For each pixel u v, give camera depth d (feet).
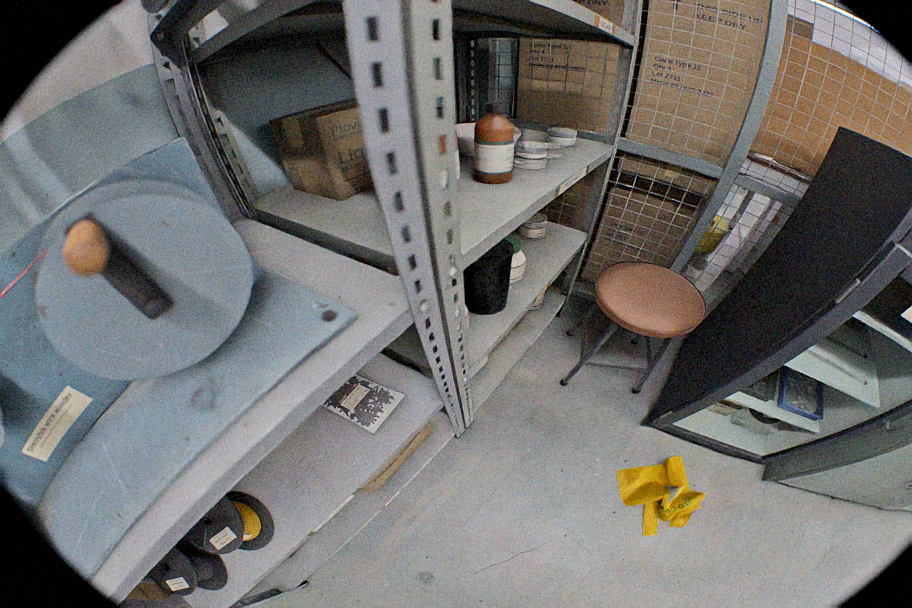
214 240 0.676
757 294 2.187
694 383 2.581
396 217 0.774
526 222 2.983
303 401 0.833
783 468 2.282
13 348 0.306
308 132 1.207
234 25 0.489
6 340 0.280
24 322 0.345
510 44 2.460
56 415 0.453
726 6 1.003
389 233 0.786
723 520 2.219
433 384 2.091
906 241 0.641
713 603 1.341
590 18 0.840
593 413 3.405
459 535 2.406
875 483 1.237
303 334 0.966
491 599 1.819
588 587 1.862
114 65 0.418
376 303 1.097
